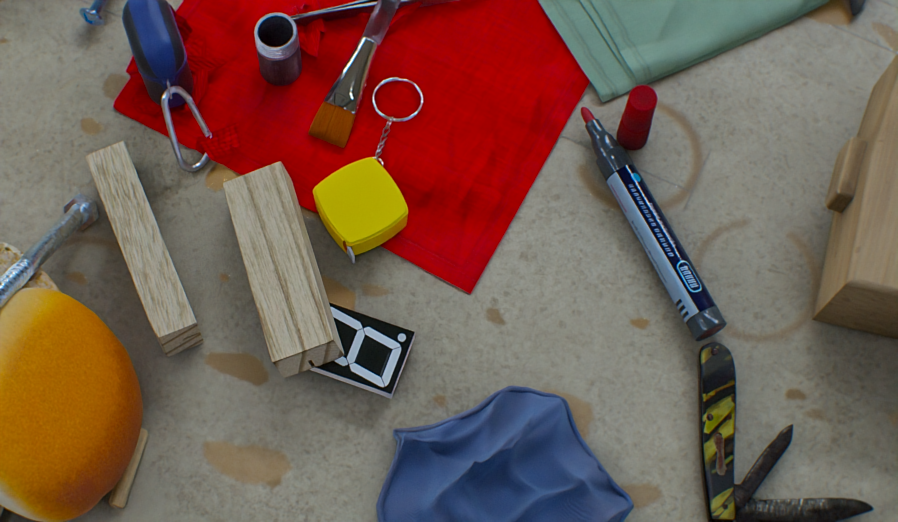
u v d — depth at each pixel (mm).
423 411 766
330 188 783
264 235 768
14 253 746
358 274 790
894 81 757
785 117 816
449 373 772
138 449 754
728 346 775
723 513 736
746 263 790
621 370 772
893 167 739
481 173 805
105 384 725
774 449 749
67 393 707
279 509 751
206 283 789
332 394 769
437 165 805
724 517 736
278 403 768
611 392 768
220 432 764
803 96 820
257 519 749
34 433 691
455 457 748
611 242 794
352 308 784
